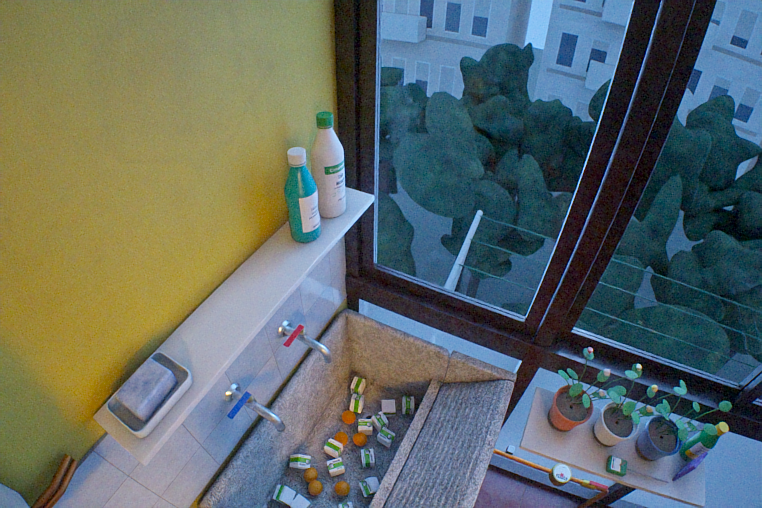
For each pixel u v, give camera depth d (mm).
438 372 1287
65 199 408
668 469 946
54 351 439
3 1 265
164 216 570
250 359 915
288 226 874
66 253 428
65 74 357
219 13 527
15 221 354
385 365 1411
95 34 371
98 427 534
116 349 543
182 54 498
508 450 1477
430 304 1217
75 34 349
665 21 521
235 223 737
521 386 1249
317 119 764
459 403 1181
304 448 1307
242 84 630
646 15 544
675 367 970
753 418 870
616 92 647
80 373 486
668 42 538
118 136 452
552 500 1573
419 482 1006
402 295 1242
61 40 337
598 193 783
